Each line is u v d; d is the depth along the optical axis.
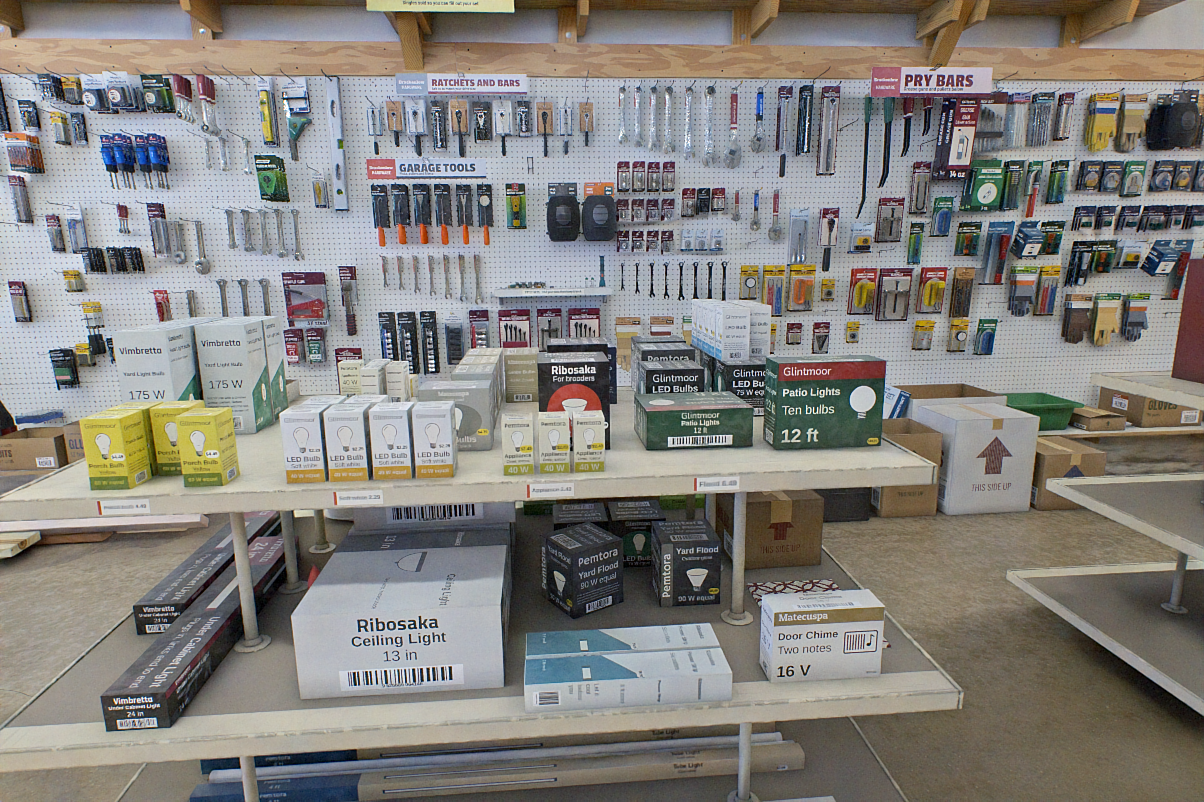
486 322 3.618
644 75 3.490
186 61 3.313
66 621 2.435
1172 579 2.306
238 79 3.364
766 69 3.532
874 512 3.335
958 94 3.450
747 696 1.157
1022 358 3.975
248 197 3.473
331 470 1.145
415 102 3.367
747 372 1.542
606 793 1.427
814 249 3.754
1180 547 1.754
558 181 3.578
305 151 3.452
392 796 1.419
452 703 1.149
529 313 3.626
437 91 3.317
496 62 3.423
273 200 3.425
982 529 3.122
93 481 1.121
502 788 1.436
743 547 1.366
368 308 3.627
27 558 2.952
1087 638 2.245
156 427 1.177
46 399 3.588
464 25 3.443
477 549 1.377
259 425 1.492
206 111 3.266
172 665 1.157
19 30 3.292
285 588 1.547
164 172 3.388
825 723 1.629
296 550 1.673
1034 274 3.807
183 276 3.523
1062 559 2.813
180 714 1.128
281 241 3.475
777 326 3.823
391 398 1.673
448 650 1.168
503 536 1.438
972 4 3.339
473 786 1.430
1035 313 3.913
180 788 1.456
